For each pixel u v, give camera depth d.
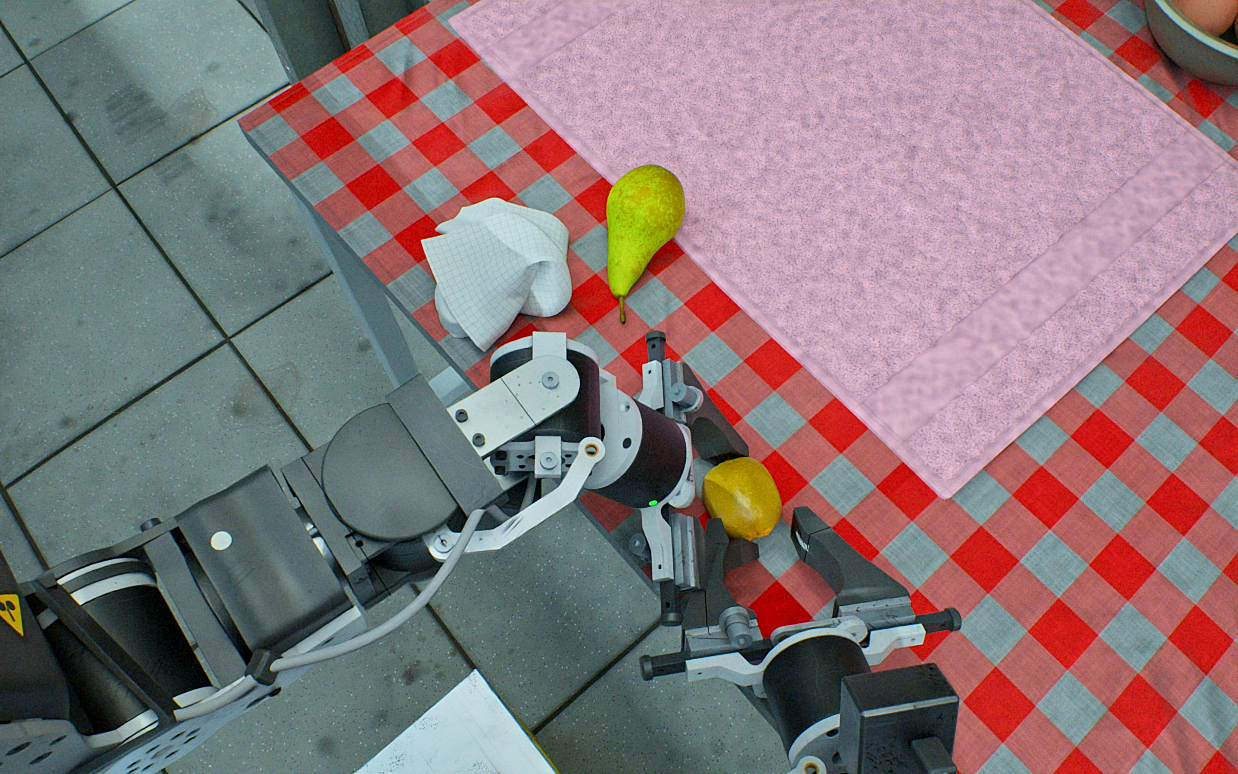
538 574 1.381
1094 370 0.675
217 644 0.394
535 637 1.343
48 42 1.829
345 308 1.571
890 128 0.763
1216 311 0.696
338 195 0.740
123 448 1.466
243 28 1.835
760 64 0.792
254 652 0.376
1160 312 0.696
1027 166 0.747
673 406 0.566
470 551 0.414
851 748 0.392
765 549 0.620
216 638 0.395
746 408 0.663
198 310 1.569
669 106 0.773
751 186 0.739
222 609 0.388
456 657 1.332
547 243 0.654
